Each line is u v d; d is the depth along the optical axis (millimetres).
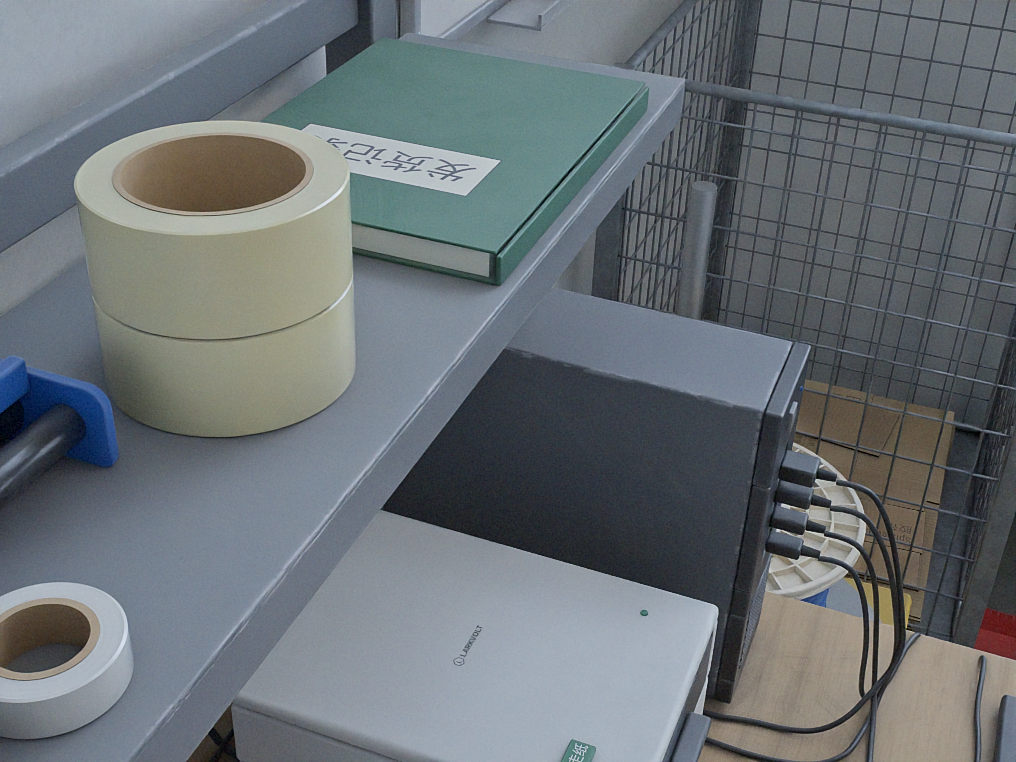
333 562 539
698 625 884
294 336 552
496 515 1034
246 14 837
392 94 841
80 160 690
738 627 1000
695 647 867
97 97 716
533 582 914
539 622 882
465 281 684
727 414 908
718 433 919
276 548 507
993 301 2593
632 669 849
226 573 494
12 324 635
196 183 598
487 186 733
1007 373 2434
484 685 833
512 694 828
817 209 2633
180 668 454
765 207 2672
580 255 1851
